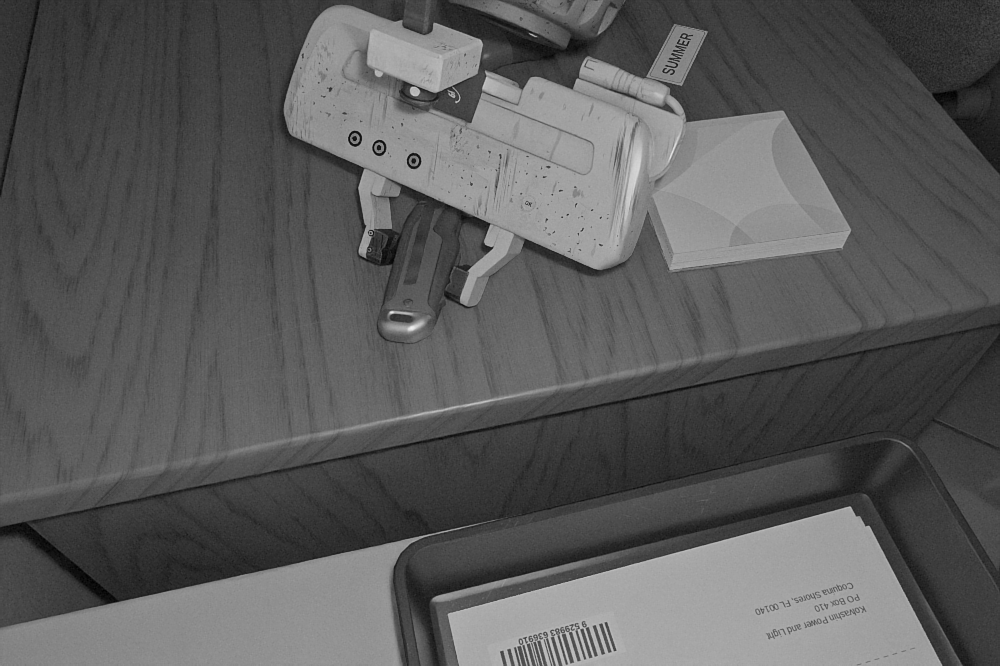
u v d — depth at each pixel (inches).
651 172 15.36
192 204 19.44
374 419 15.85
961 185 19.42
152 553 19.09
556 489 21.24
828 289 17.60
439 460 18.62
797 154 19.19
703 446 21.17
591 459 20.31
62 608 22.81
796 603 15.75
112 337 17.13
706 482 15.45
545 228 15.64
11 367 16.71
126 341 17.06
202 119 21.29
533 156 15.56
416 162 16.37
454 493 20.12
